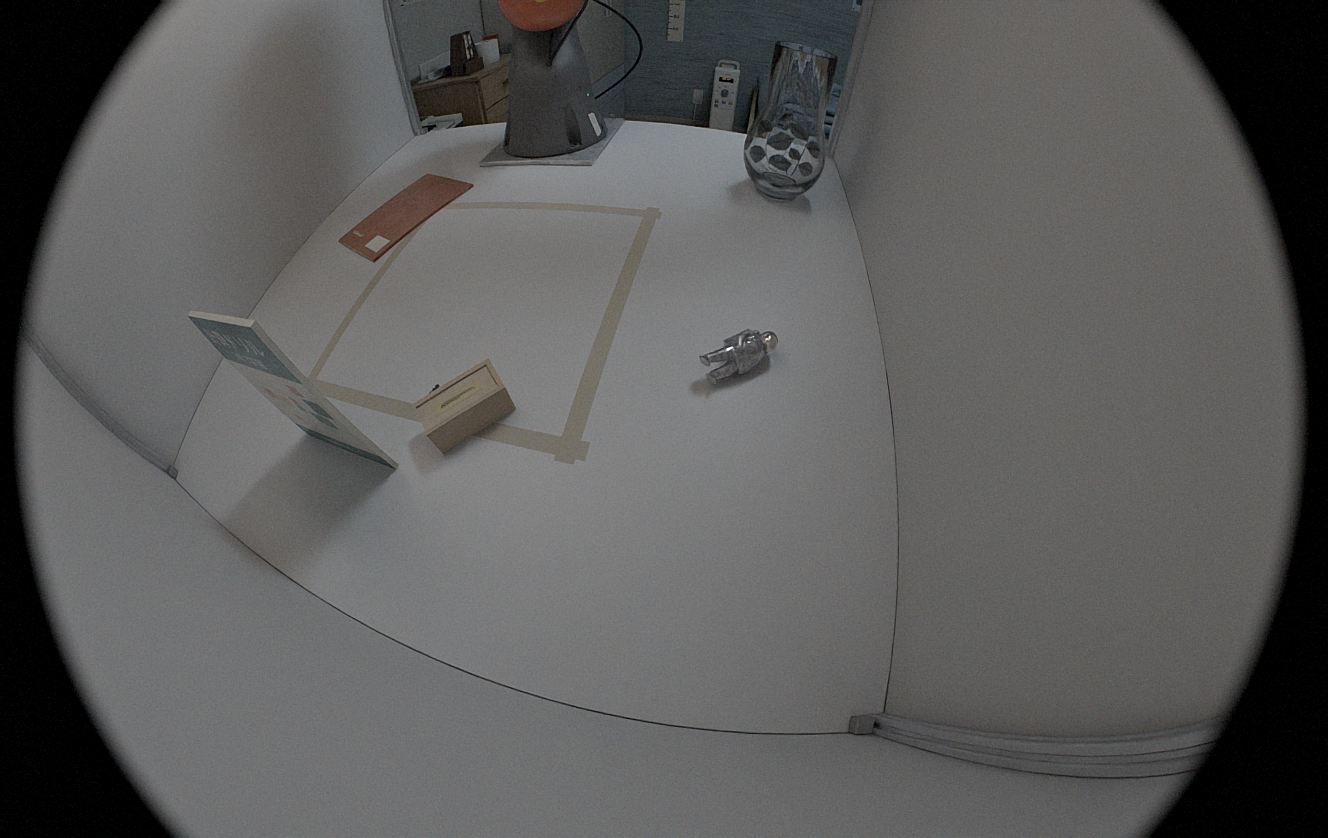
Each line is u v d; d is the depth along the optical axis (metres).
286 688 0.103
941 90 0.317
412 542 0.374
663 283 0.559
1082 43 0.079
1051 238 0.191
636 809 0.123
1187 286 0.069
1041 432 0.207
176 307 0.342
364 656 0.221
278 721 0.074
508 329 0.513
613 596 0.363
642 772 0.174
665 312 0.533
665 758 0.206
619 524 0.398
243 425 0.425
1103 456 0.142
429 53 1.208
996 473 0.254
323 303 0.546
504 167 0.740
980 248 0.293
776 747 0.250
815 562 0.382
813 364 0.501
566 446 0.436
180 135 0.201
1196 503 0.062
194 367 0.415
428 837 0.059
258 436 0.418
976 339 0.303
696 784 0.163
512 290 0.549
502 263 0.578
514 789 0.116
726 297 0.551
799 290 0.566
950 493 0.315
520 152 0.729
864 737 0.268
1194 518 0.062
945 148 0.336
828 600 0.363
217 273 0.428
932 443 0.364
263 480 0.387
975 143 0.274
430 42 1.168
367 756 0.091
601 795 0.132
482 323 0.518
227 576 0.185
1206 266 0.051
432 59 1.170
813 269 0.592
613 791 0.140
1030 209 0.211
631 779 0.160
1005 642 0.187
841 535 0.396
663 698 0.316
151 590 0.070
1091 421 0.157
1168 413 0.091
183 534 0.182
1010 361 0.251
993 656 0.193
